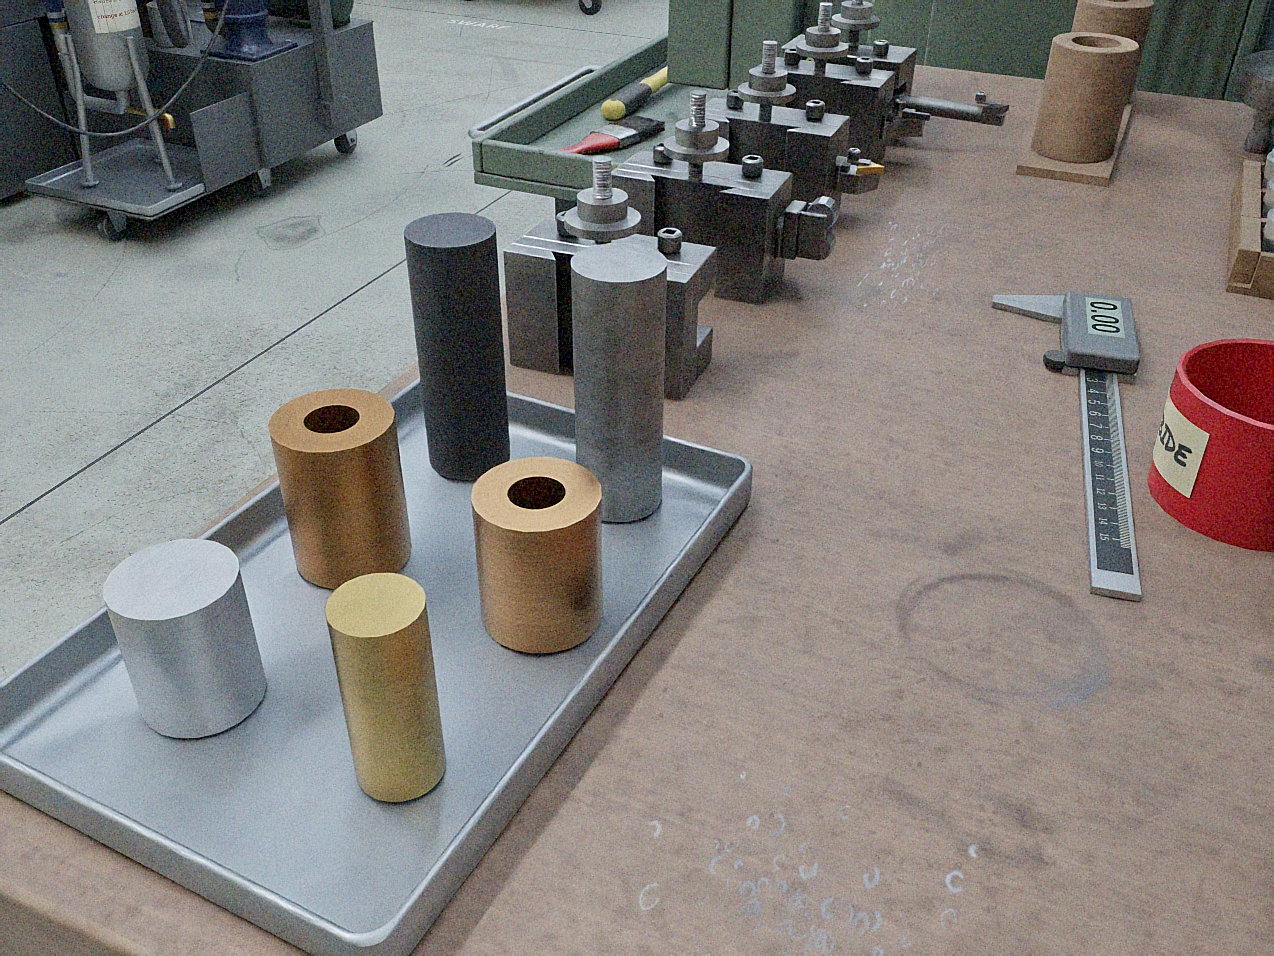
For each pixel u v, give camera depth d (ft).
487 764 1.066
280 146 9.643
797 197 2.135
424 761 1.013
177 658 1.030
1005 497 1.447
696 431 1.570
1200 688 1.170
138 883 0.969
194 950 0.918
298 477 1.189
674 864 0.988
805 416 1.605
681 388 1.625
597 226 1.537
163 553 1.080
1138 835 1.018
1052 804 1.046
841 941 0.929
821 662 1.197
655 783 1.062
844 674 1.182
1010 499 1.443
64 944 0.964
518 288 1.642
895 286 1.962
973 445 1.547
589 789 1.055
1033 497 1.447
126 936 0.927
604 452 1.322
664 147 1.825
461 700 1.134
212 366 7.509
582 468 1.186
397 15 15.688
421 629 0.946
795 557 1.342
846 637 1.229
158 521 6.105
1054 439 1.561
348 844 0.991
